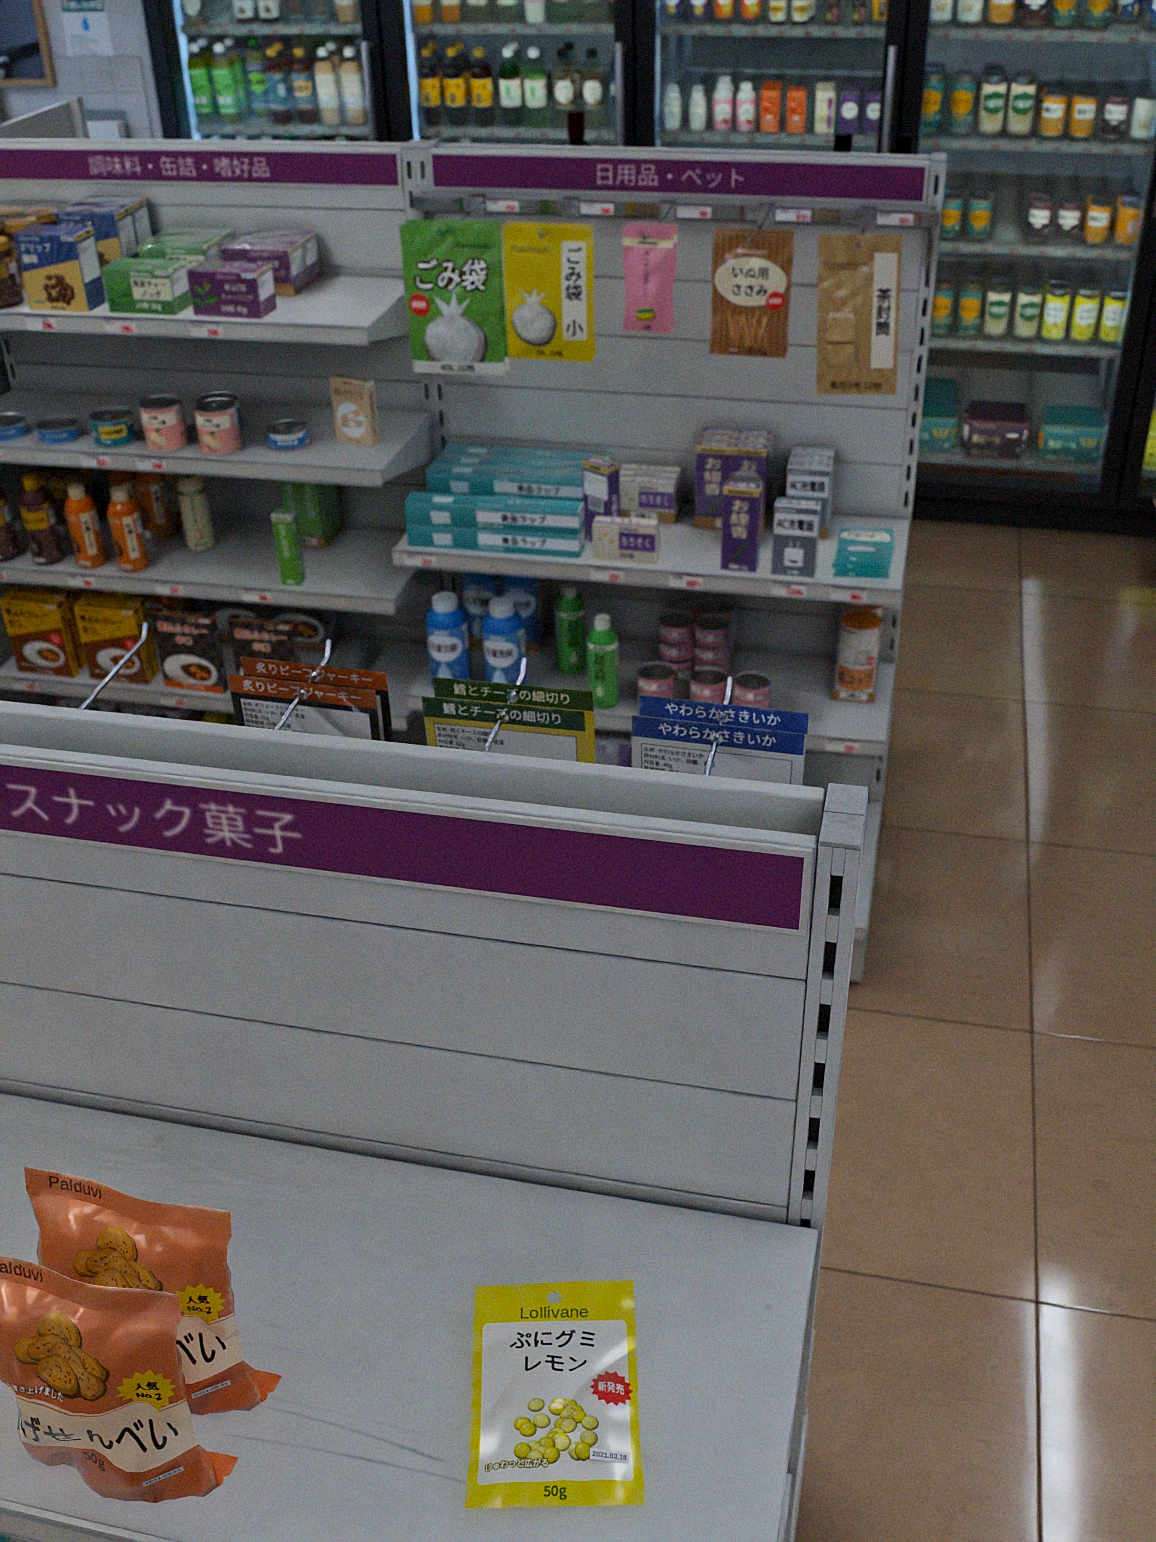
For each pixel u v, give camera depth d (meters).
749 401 2.695
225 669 2.962
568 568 2.626
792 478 2.631
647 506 2.743
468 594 2.943
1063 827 3.259
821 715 2.756
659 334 2.664
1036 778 3.419
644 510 2.748
